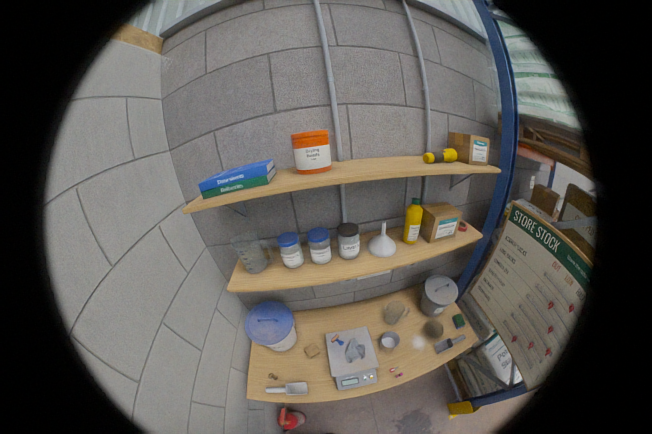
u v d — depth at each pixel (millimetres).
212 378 394
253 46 337
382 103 490
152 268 348
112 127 161
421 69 391
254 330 671
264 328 682
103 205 175
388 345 699
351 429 581
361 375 546
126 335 150
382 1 225
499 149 581
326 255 587
